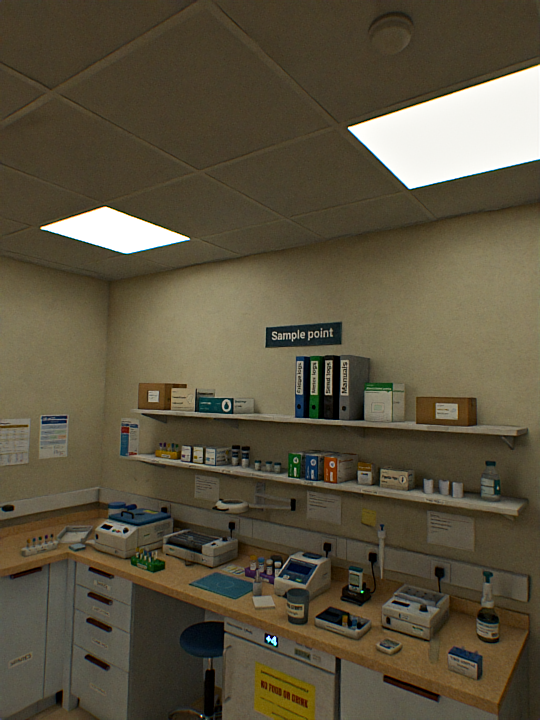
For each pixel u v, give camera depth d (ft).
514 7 3.532
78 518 11.706
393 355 8.070
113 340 12.353
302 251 9.228
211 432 10.269
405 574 7.737
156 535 9.662
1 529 10.263
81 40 3.959
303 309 9.137
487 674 5.574
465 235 7.520
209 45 3.985
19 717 8.975
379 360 8.206
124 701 8.455
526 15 3.603
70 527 10.720
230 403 9.029
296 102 4.738
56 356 11.399
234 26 3.757
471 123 5.023
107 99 4.755
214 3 3.542
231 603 7.308
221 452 9.377
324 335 8.816
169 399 10.186
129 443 11.734
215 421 10.223
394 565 7.680
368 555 7.916
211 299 10.499
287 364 9.269
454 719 5.376
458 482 7.360
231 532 9.499
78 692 9.200
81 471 11.871
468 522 7.230
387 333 8.154
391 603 6.720
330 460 7.729
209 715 8.509
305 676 6.476
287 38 3.888
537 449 6.785
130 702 8.460
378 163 5.921
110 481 12.083
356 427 8.060
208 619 9.880
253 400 9.499
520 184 6.443
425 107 4.762
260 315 9.711
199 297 10.708
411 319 7.931
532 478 6.799
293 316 9.257
